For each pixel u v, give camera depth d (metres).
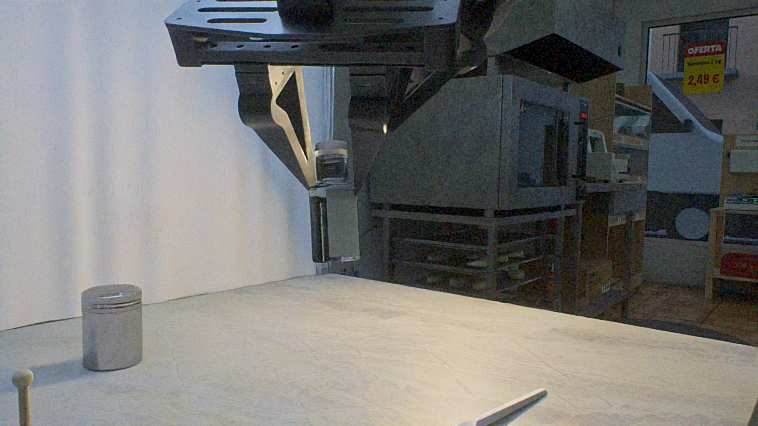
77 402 0.603
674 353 0.809
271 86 0.306
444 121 2.272
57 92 0.899
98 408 0.589
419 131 2.346
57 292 0.920
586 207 3.329
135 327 0.713
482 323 0.948
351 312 1.004
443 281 2.646
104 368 0.693
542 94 2.313
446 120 2.266
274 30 0.277
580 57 2.779
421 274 3.002
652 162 7.644
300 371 0.708
